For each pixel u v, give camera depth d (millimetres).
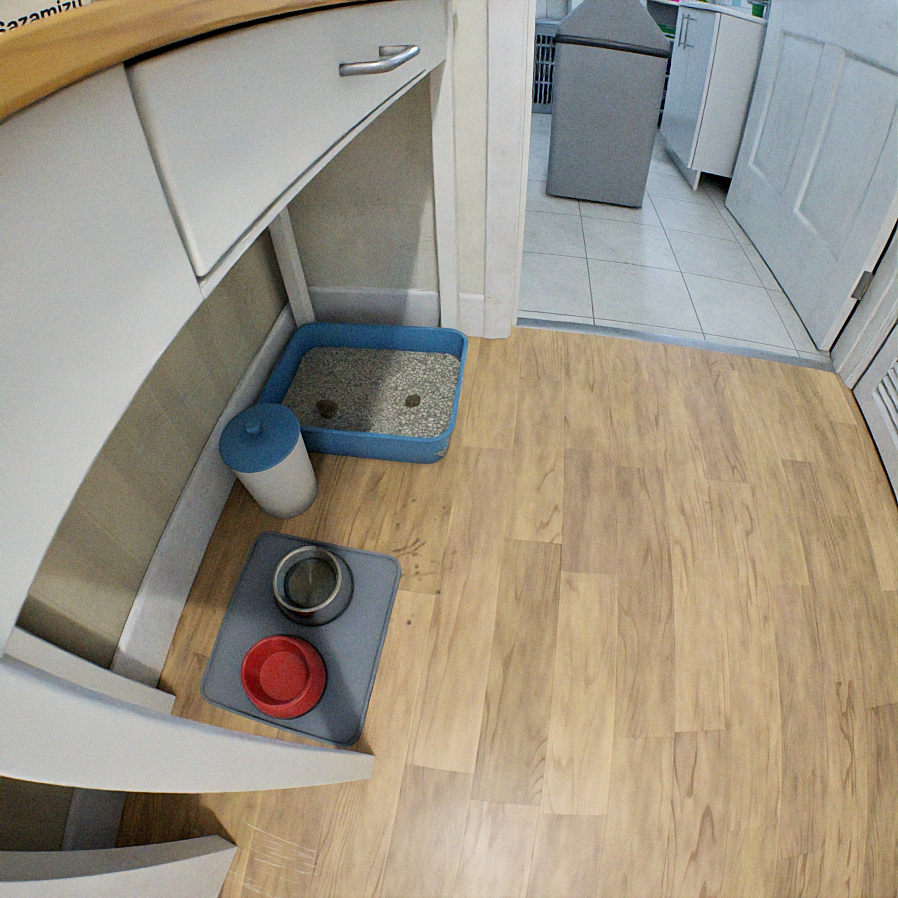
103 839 439
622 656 681
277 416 769
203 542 803
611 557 790
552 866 485
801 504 827
